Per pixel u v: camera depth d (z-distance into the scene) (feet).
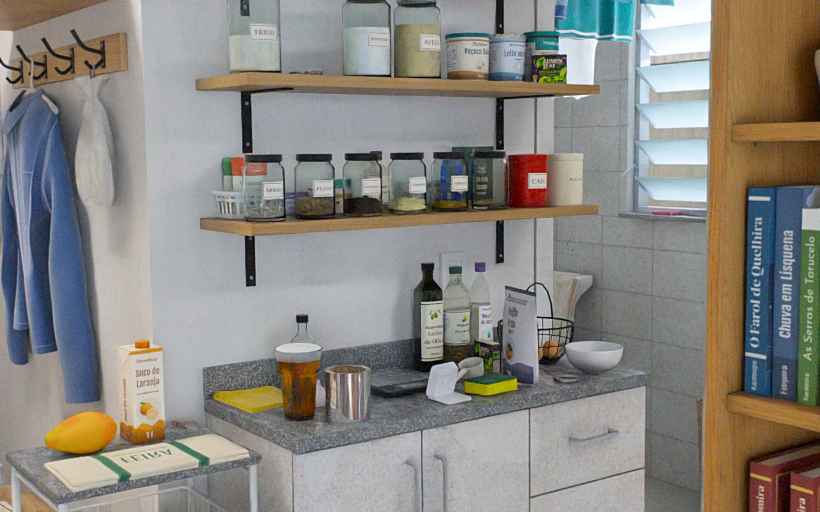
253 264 7.911
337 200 8.058
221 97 7.687
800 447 4.033
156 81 7.395
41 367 9.775
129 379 7.047
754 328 3.790
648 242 15.114
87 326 8.351
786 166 3.931
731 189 3.760
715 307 3.790
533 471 7.910
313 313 8.277
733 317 3.821
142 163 7.459
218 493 7.694
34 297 8.425
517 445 7.797
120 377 7.156
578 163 8.755
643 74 15.159
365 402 7.056
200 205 7.657
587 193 16.028
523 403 7.747
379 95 8.477
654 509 14.013
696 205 19.342
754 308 3.784
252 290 7.953
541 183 8.532
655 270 15.043
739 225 3.801
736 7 3.698
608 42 15.484
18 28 9.511
